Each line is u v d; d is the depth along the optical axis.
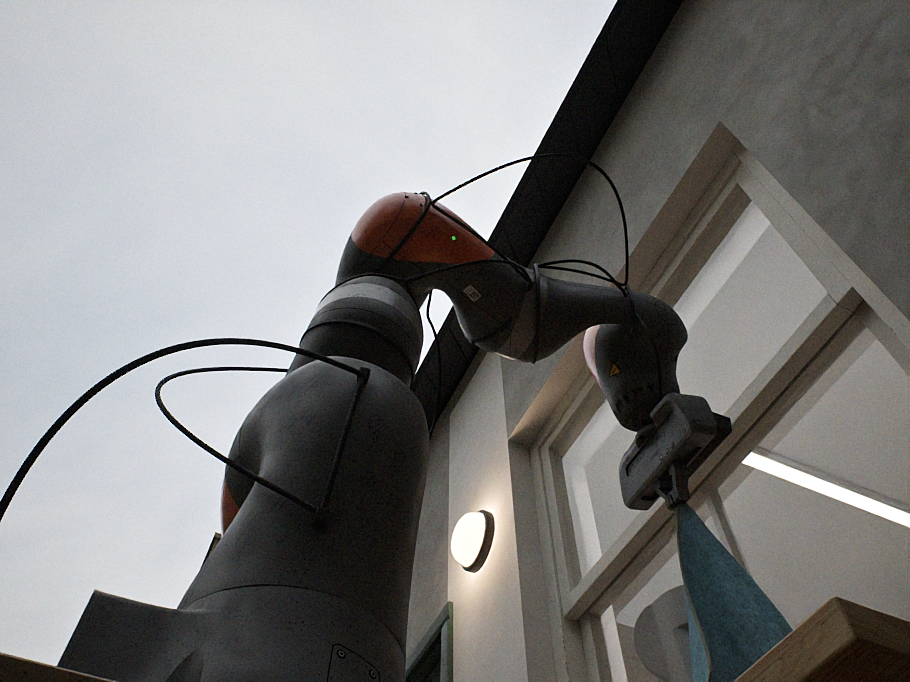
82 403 0.411
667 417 1.000
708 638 0.820
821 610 0.433
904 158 1.246
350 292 0.846
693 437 0.942
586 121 2.748
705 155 1.967
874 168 1.306
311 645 0.446
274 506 0.530
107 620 0.449
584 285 1.088
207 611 0.469
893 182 1.250
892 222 1.219
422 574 2.854
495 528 2.336
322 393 0.608
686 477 0.976
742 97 1.848
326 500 0.524
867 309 1.389
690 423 0.941
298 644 0.443
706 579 0.874
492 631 2.084
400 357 0.818
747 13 1.989
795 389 1.513
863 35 1.475
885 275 1.192
